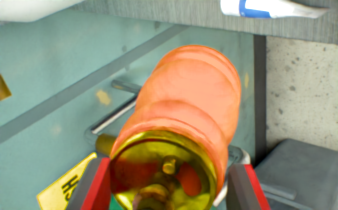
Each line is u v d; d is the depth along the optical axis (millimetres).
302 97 1511
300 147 1562
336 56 1364
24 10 432
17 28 670
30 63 704
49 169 789
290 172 1433
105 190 163
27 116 721
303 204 1288
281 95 1559
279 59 1493
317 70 1427
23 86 703
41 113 744
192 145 163
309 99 1498
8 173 715
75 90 798
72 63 779
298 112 1551
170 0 533
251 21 479
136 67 933
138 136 165
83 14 776
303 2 433
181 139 162
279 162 1489
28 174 751
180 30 1040
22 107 710
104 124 733
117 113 757
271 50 1495
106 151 664
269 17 432
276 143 1680
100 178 154
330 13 422
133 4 573
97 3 614
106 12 612
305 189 1349
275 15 422
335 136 1506
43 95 741
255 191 150
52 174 798
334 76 1401
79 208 133
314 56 1409
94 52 819
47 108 752
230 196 166
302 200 1304
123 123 938
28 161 745
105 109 880
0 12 422
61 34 744
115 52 868
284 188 1307
